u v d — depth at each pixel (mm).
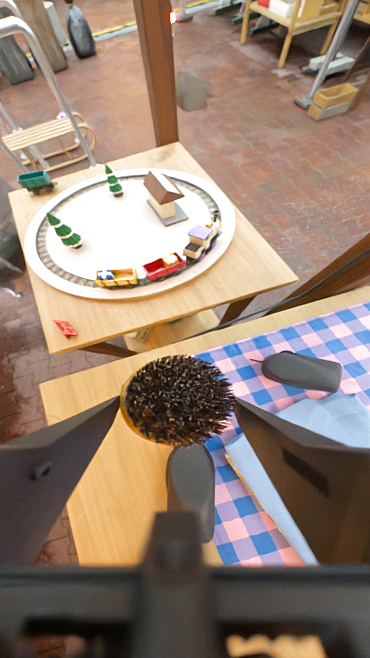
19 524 50
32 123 2176
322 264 1254
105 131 1981
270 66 2064
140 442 260
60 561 900
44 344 1270
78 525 238
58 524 946
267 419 79
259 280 430
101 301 453
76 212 534
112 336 432
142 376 116
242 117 1830
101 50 2602
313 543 56
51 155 1909
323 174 1503
